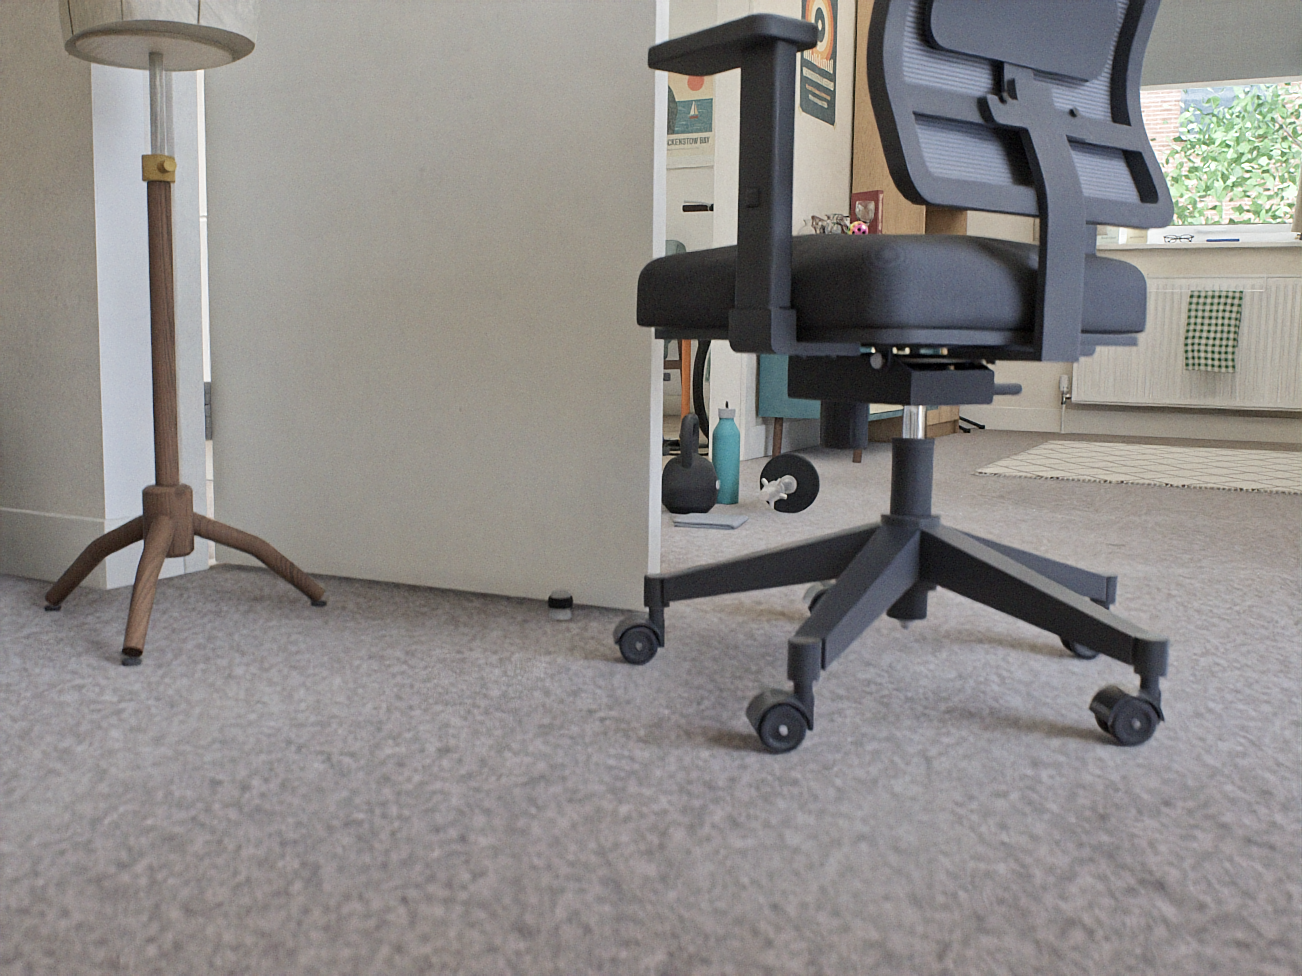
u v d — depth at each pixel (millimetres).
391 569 2054
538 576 1935
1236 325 5383
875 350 1443
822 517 2968
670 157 6857
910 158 1201
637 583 1863
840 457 4542
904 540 1456
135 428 2057
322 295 2058
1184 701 1458
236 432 2167
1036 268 1365
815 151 4857
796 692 1261
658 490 1868
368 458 2051
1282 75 5547
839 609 1319
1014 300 1318
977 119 1285
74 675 1500
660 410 1856
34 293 2042
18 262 2052
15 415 2094
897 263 1231
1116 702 1280
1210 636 1790
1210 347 5440
